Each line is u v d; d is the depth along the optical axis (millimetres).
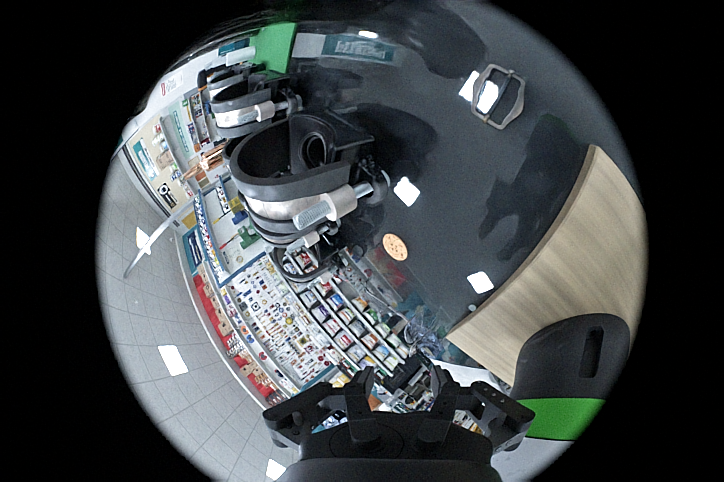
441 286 219
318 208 121
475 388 75
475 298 183
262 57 146
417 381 3315
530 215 93
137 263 1135
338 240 334
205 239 1536
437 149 124
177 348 1539
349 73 119
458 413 3051
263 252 1887
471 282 176
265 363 3832
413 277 256
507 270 133
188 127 1716
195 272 3929
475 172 112
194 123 1846
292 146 148
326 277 317
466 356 262
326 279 318
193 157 2638
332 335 2912
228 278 1622
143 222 1561
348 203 128
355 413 61
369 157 136
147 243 1082
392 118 133
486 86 61
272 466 1028
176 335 1737
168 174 2126
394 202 200
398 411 2811
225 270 1519
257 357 3748
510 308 118
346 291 3645
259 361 3668
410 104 111
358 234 304
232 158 95
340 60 110
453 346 277
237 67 130
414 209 184
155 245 2077
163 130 1027
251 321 4167
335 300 3126
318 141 153
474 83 59
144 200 1607
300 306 2974
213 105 94
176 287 2630
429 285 237
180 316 2256
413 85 96
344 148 110
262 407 2868
